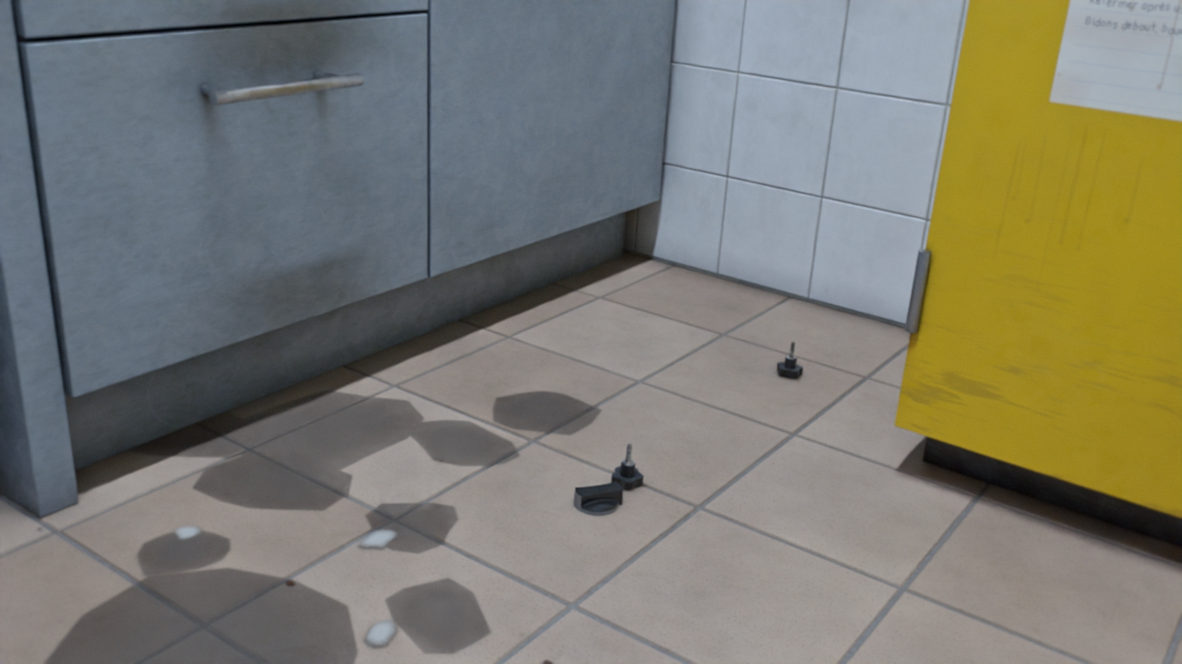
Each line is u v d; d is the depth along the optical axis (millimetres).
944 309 1033
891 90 1433
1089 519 1061
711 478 1093
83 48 874
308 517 985
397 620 857
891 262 1498
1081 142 923
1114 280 938
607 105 1488
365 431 1143
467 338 1390
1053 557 994
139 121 931
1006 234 980
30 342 908
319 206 1118
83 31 871
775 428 1207
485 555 946
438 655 821
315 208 1114
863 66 1446
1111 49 890
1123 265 931
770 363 1371
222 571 903
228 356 1150
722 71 1569
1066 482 1068
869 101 1454
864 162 1482
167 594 870
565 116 1417
